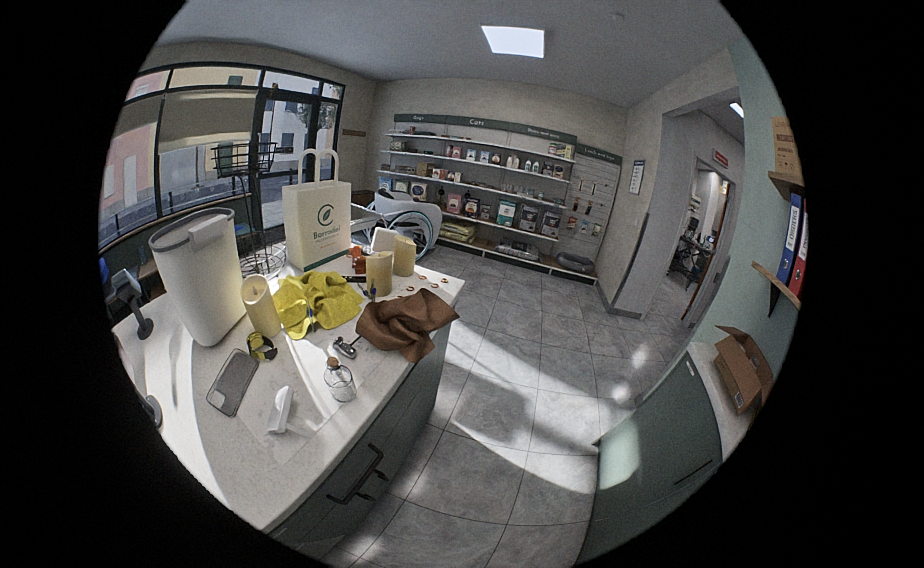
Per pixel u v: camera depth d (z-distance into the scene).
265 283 0.364
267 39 1.141
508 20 1.261
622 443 0.497
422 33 1.679
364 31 1.560
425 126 3.388
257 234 2.229
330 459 0.169
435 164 3.515
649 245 1.783
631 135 2.196
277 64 1.606
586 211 2.840
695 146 1.253
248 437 0.126
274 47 1.384
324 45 1.726
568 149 2.610
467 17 1.318
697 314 1.599
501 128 2.984
